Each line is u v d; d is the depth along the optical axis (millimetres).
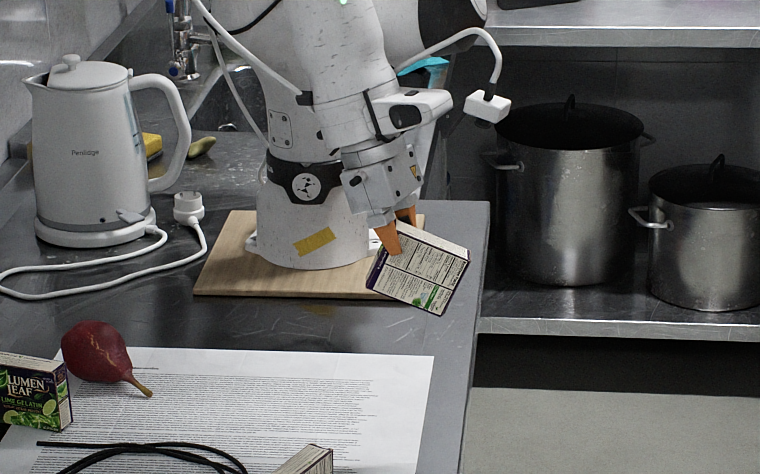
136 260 2238
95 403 1859
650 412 3695
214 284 2135
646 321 3679
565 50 4080
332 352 1971
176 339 2010
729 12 3502
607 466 3480
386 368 1928
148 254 2256
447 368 1928
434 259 1690
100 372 1878
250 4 2018
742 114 4096
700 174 3746
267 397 1866
